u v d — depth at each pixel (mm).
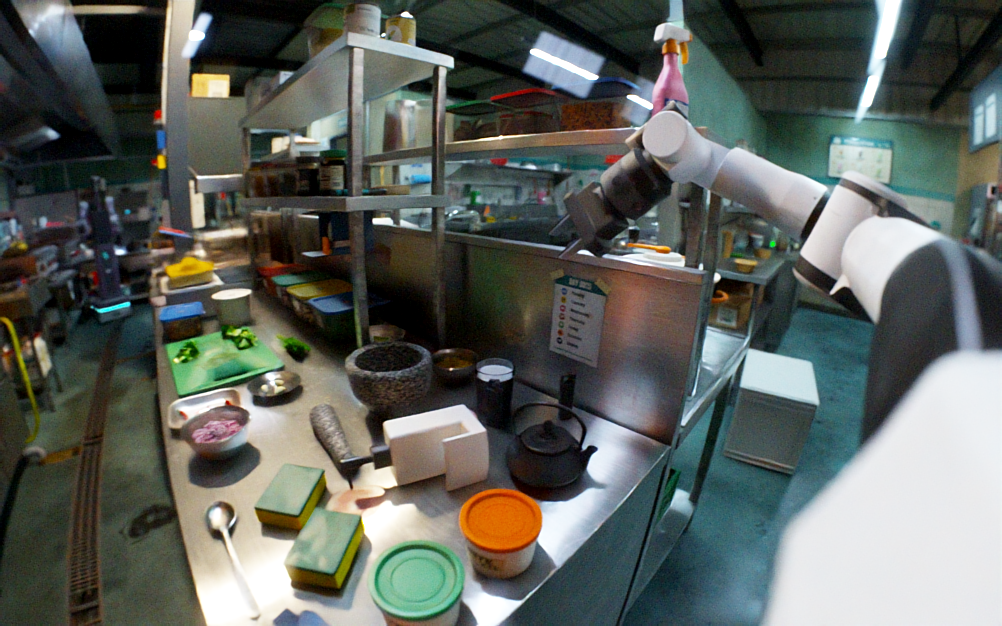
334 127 5522
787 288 3002
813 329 3900
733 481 1694
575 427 746
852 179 315
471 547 416
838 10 2796
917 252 147
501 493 479
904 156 3511
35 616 610
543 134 828
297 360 985
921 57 3057
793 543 77
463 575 354
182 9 1688
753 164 425
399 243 1202
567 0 3865
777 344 3127
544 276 833
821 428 2053
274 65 5253
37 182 4127
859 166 3929
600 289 744
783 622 57
